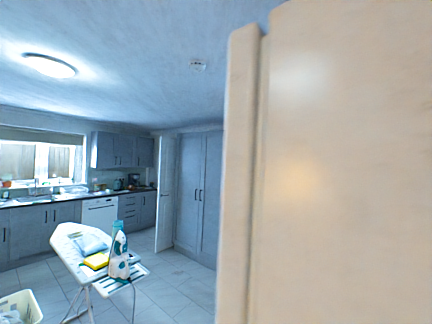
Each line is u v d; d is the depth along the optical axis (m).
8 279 2.279
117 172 4.046
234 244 0.243
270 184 0.215
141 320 1.796
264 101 0.235
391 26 0.154
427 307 0.138
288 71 0.206
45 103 2.462
